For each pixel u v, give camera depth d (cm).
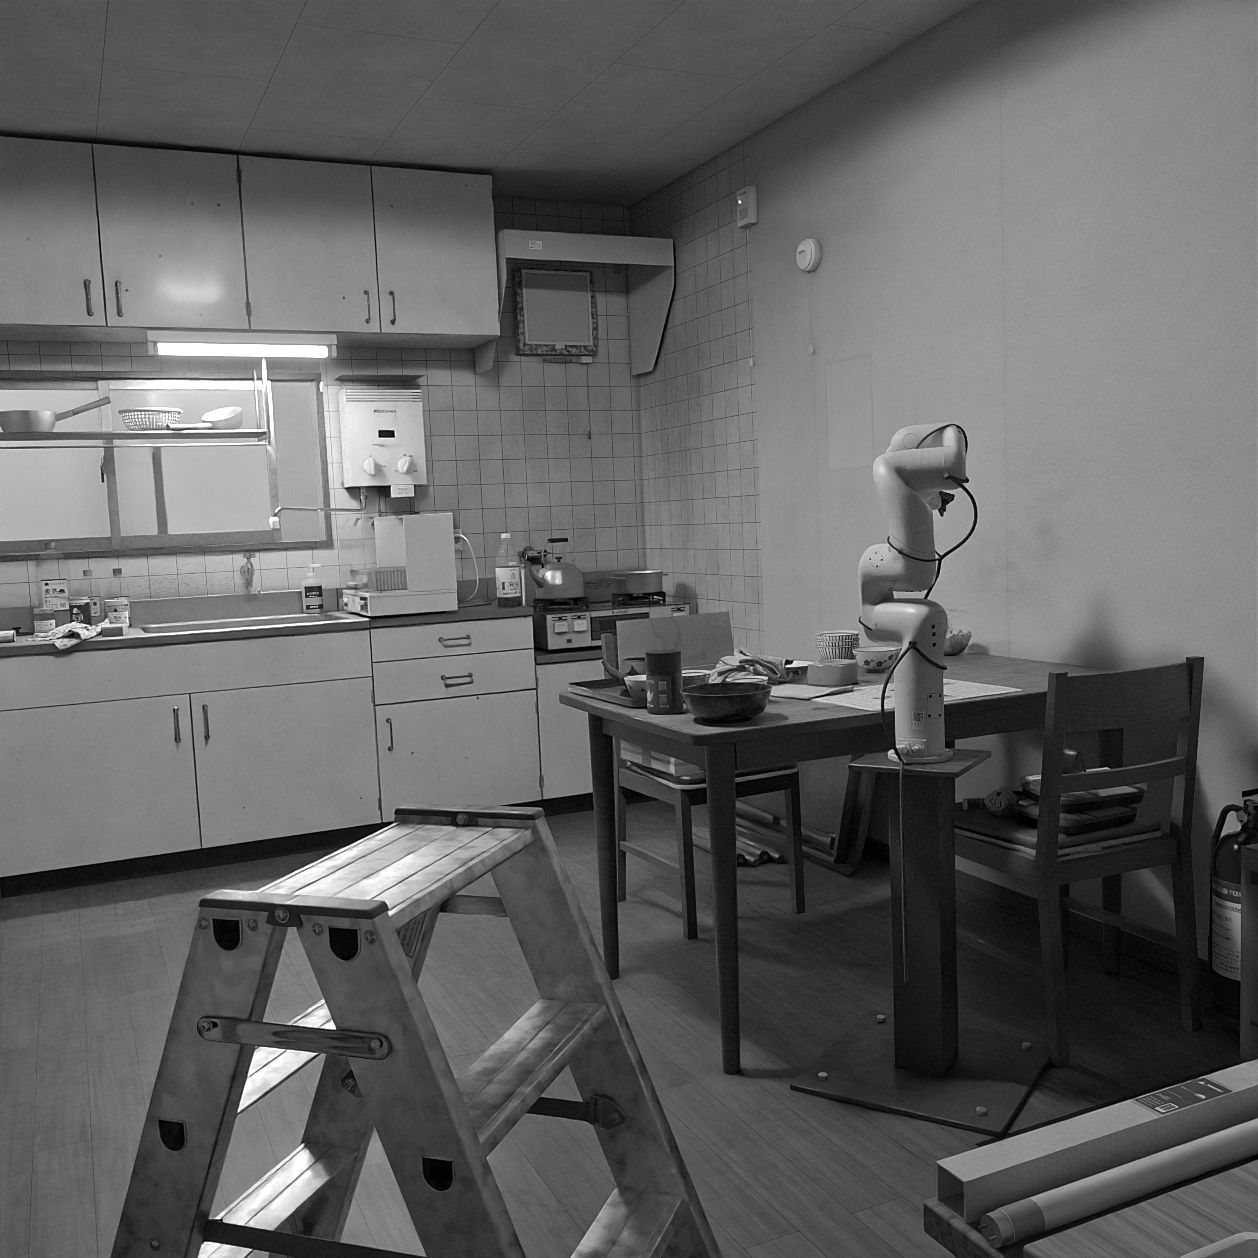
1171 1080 241.6
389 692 443.5
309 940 121.8
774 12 331.1
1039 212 315.5
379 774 444.2
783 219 423.1
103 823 406.1
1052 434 317.5
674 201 493.5
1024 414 326.0
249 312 433.2
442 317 461.9
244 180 429.2
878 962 310.9
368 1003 120.4
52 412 422.5
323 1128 171.5
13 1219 209.7
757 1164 217.1
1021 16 315.8
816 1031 271.4
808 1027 273.7
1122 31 287.3
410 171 453.2
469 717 456.8
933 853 240.2
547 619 467.6
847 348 395.3
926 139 352.8
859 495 395.8
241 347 433.3
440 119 406.5
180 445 433.8
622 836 366.0
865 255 382.9
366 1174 219.4
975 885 358.4
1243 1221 102.9
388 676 442.9
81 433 420.1
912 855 242.5
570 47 349.5
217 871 421.5
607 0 318.8
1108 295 297.3
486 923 354.4
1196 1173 112.4
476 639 455.9
